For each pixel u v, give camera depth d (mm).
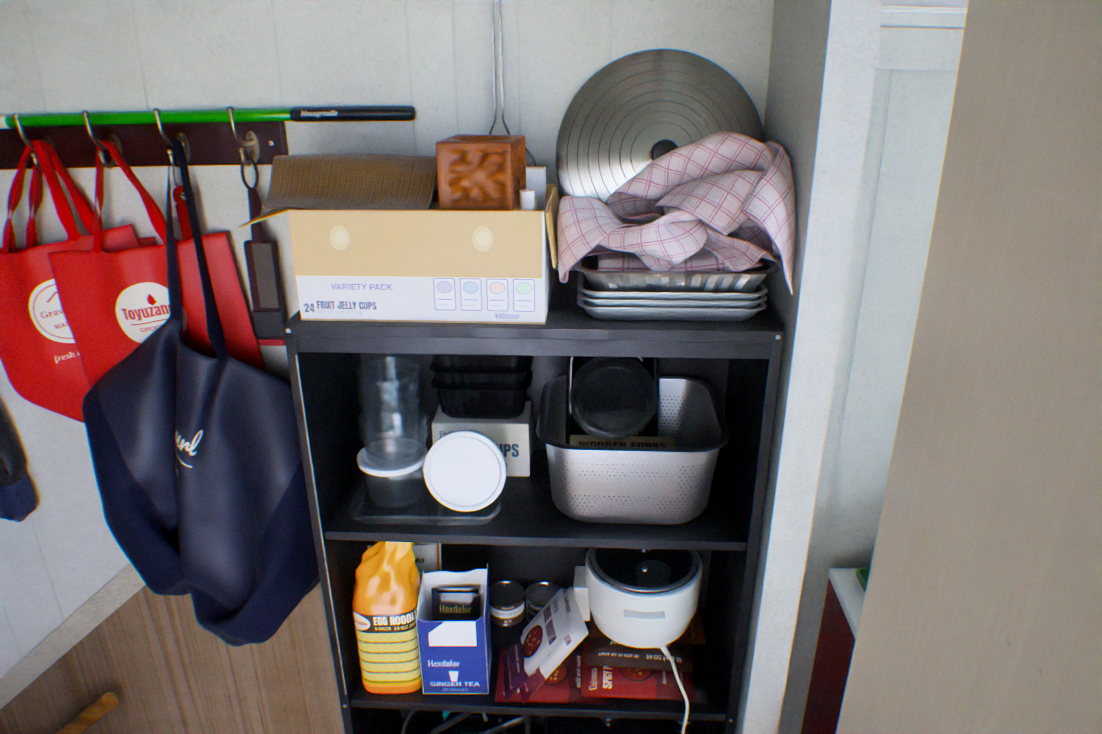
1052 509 180
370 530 1238
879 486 1494
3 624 1757
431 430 1479
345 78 1258
